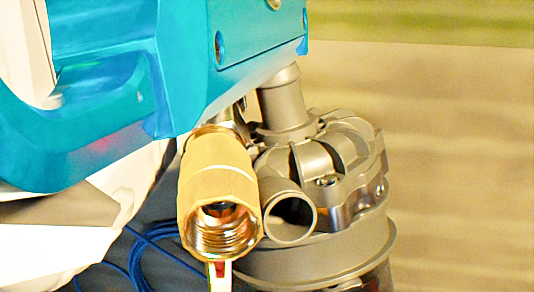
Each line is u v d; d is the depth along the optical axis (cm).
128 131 5.9
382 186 42.0
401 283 48.8
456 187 44.5
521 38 39.3
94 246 6.8
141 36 6.4
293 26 9.6
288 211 39.2
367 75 43.7
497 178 43.2
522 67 39.9
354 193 40.5
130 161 38.7
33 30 38.0
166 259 55.4
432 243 46.7
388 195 42.1
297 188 37.6
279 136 41.8
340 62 44.1
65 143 5.1
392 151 45.1
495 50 40.1
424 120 43.5
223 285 37.4
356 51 43.4
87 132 5.3
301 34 9.9
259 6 8.3
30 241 6.0
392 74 43.1
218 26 7.1
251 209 35.3
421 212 46.1
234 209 37.5
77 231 6.5
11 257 5.9
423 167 44.8
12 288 35.2
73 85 6.4
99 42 6.6
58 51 6.7
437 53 41.5
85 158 5.4
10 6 31.9
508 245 44.6
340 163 40.0
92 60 6.5
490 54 40.3
